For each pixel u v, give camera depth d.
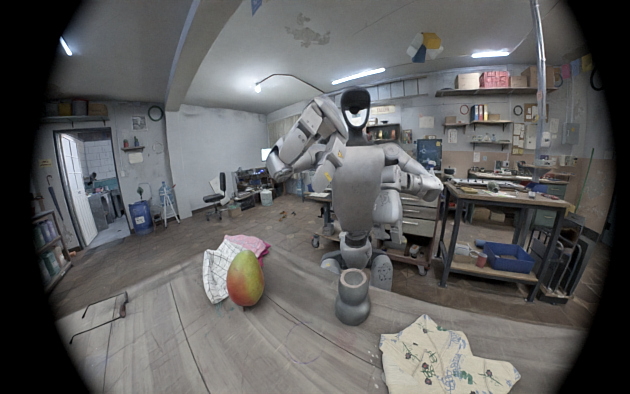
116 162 1.888
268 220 2.944
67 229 1.182
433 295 1.074
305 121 0.180
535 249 0.827
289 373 0.208
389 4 1.170
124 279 1.106
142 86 1.741
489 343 0.185
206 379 0.176
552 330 0.142
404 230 1.314
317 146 0.521
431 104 2.522
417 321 0.266
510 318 0.671
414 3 1.105
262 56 1.985
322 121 0.224
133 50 1.057
